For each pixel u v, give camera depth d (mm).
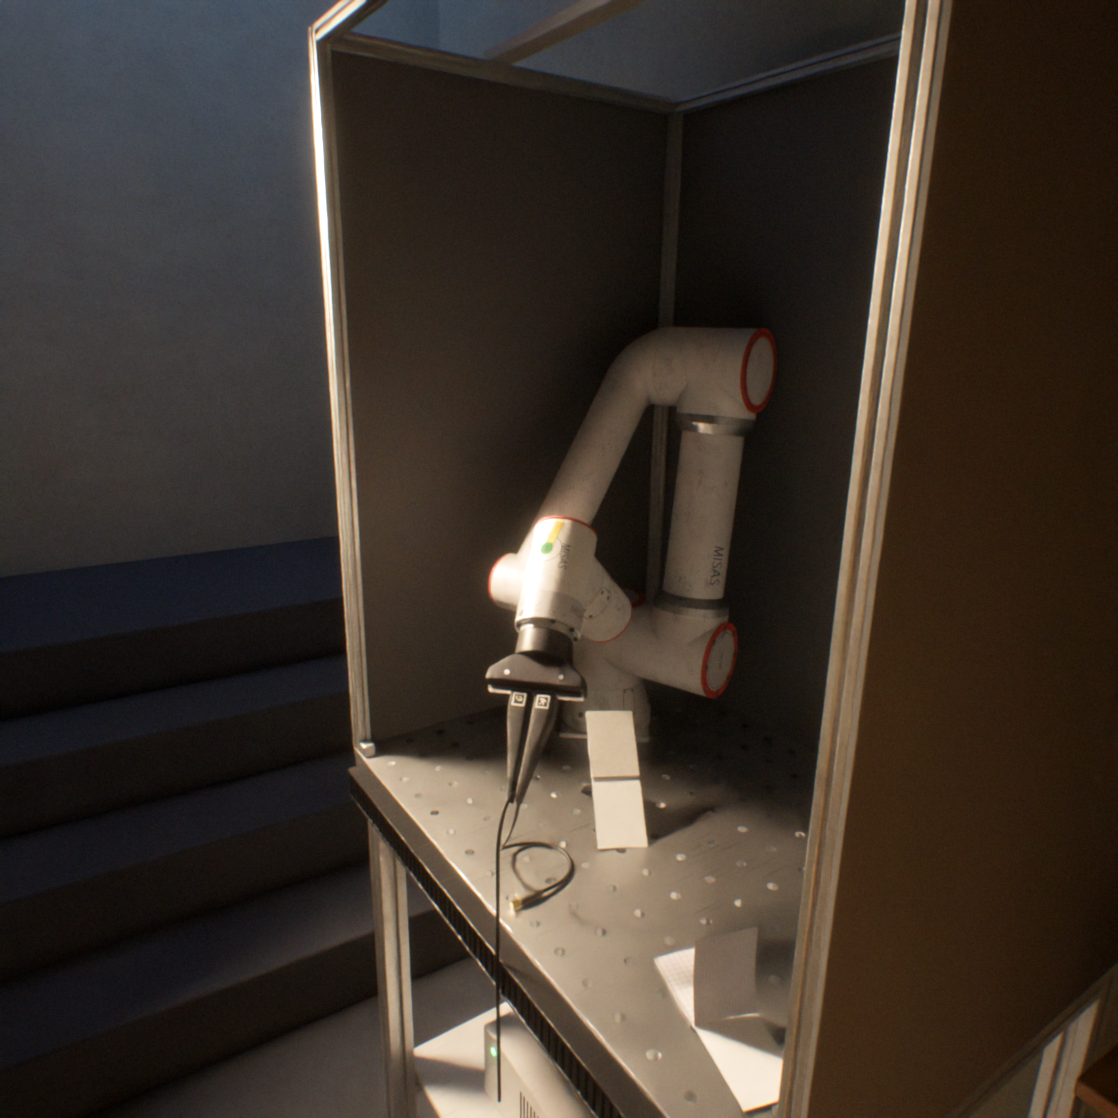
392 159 1098
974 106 395
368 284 1121
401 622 1277
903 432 427
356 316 1122
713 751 1288
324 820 1999
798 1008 550
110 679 2131
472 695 1387
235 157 2595
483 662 1383
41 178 2353
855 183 1085
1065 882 725
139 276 2539
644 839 1057
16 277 2380
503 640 1395
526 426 1317
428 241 1153
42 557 2591
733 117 1237
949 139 391
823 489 1201
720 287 1309
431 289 1173
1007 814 619
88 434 2573
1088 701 654
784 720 1332
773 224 1205
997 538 509
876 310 424
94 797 1943
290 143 2667
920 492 450
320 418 2939
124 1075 1625
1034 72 415
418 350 1184
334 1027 1815
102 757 1930
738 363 1114
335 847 2034
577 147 1247
